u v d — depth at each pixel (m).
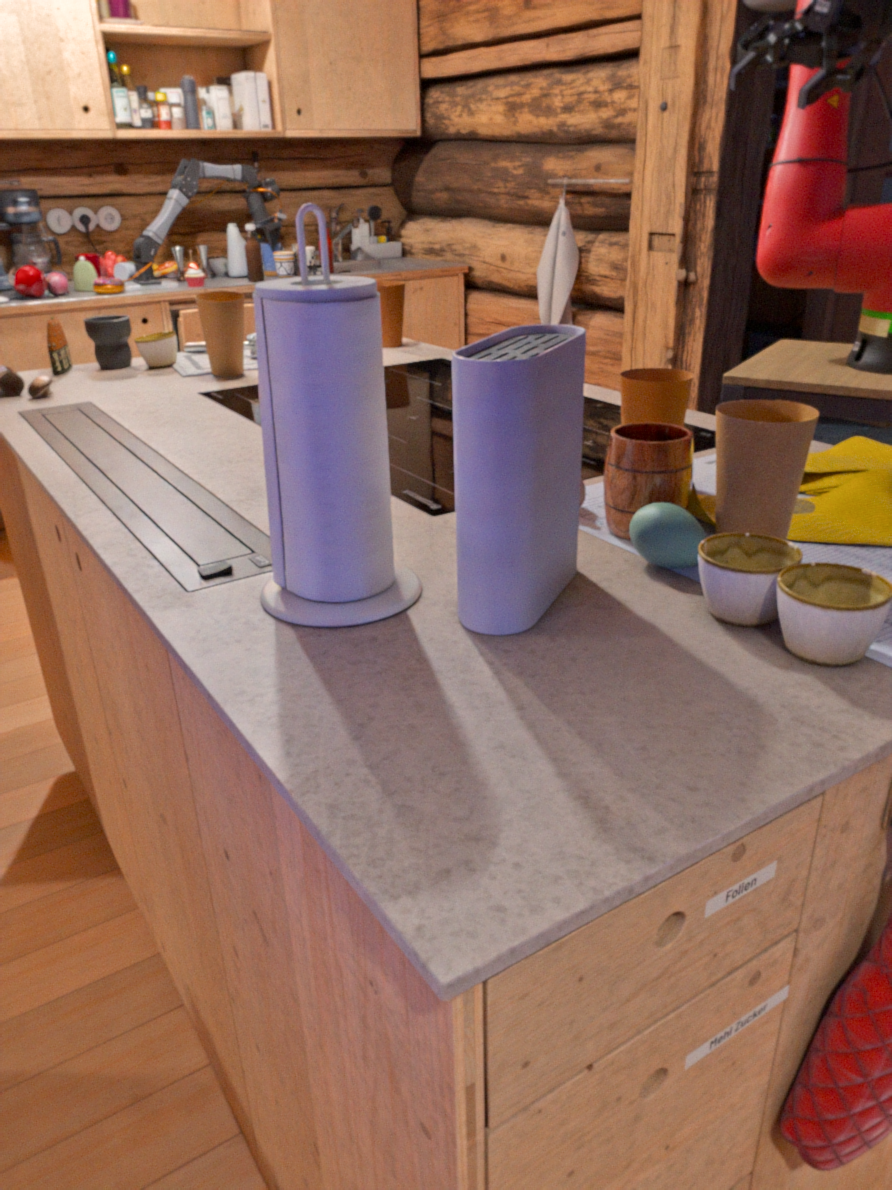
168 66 3.386
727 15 2.395
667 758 0.589
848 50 0.949
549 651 0.723
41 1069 1.422
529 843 0.518
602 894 0.480
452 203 3.732
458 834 0.526
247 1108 1.126
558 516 0.773
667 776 0.571
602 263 3.076
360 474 0.743
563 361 0.718
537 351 0.720
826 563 0.722
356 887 0.498
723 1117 0.702
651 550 0.842
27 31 2.881
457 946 0.450
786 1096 0.759
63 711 1.858
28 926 1.696
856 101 4.328
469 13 3.292
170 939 1.340
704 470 1.138
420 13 3.541
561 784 0.566
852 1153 0.737
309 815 0.545
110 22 3.006
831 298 4.727
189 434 1.360
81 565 1.148
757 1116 0.739
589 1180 0.614
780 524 0.834
